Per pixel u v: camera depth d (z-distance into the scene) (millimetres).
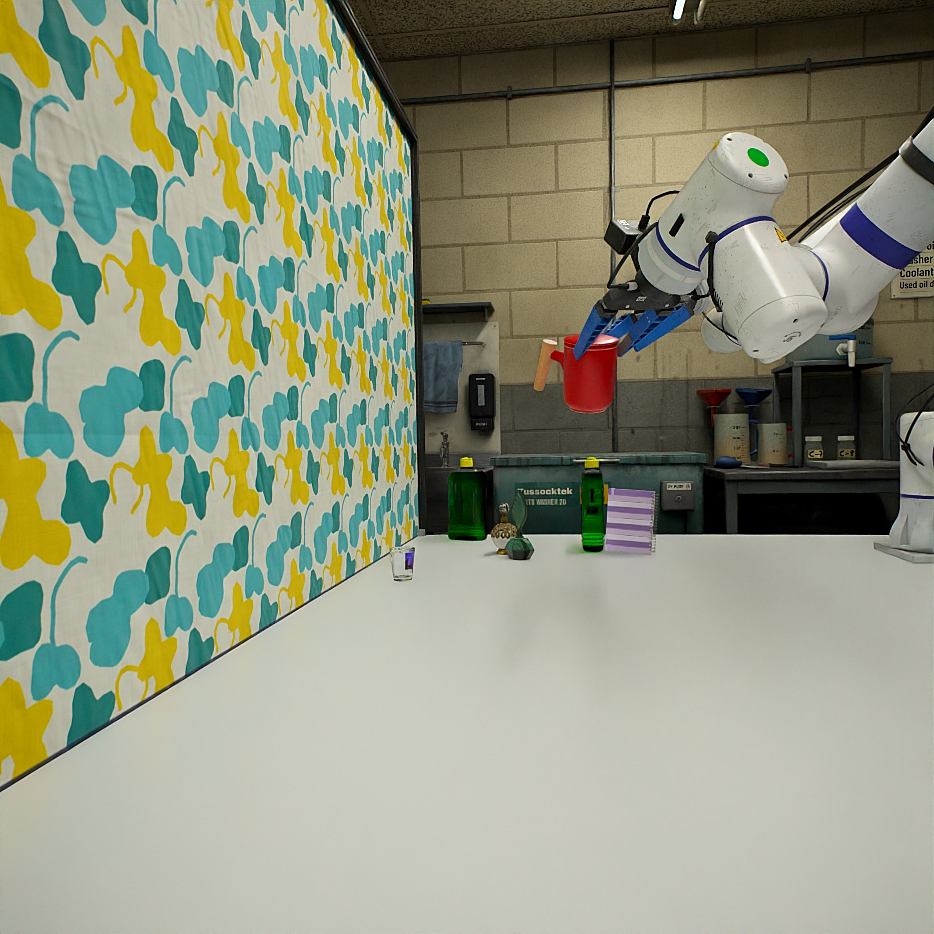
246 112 1052
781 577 1406
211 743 675
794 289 876
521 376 3353
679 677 833
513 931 412
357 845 500
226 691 815
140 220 792
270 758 640
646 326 1185
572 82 3286
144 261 797
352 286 1529
